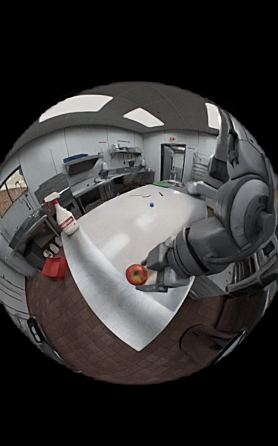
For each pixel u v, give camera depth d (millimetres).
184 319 517
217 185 197
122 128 1146
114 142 1414
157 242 325
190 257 65
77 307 646
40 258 919
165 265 98
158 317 142
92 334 394
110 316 148
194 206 527
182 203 553
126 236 357
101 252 306
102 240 349
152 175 2992
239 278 393
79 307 654
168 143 1557
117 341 373
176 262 83
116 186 2542
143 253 296
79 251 312
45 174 709
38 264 866
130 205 544
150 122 842
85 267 261
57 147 525
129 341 89
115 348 283
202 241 56
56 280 873
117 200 623
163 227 381
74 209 1281
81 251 313
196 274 64
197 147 1095
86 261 279
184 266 76
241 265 498
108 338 392
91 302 173
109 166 1893
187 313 566
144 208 506
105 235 368
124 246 322
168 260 97
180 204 541
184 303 678
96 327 489
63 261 1041
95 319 574
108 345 307
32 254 717
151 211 479
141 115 547
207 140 691
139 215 456
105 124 768
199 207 520
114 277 240
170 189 794
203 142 833
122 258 286
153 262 105
